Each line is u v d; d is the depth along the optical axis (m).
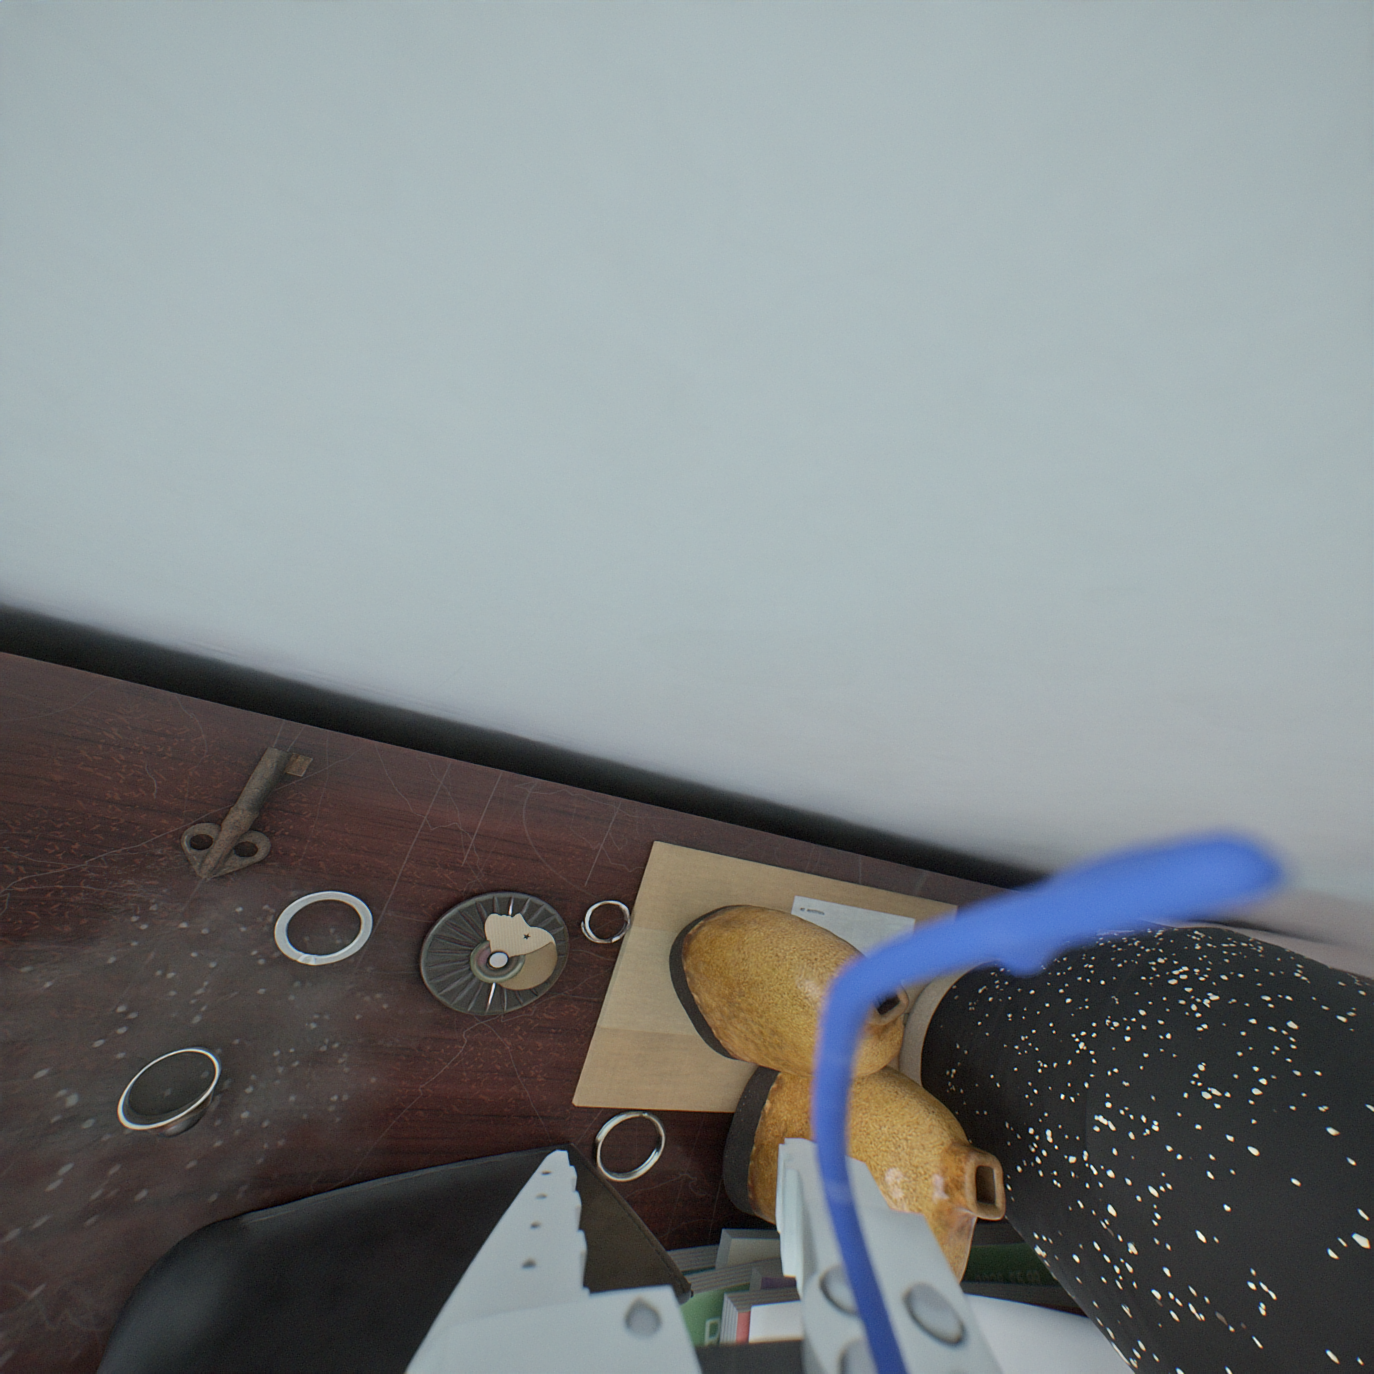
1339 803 0.193
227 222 0.069
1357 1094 0.243
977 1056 0.313
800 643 0.150
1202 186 0.051
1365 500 0.077
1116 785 0.219
